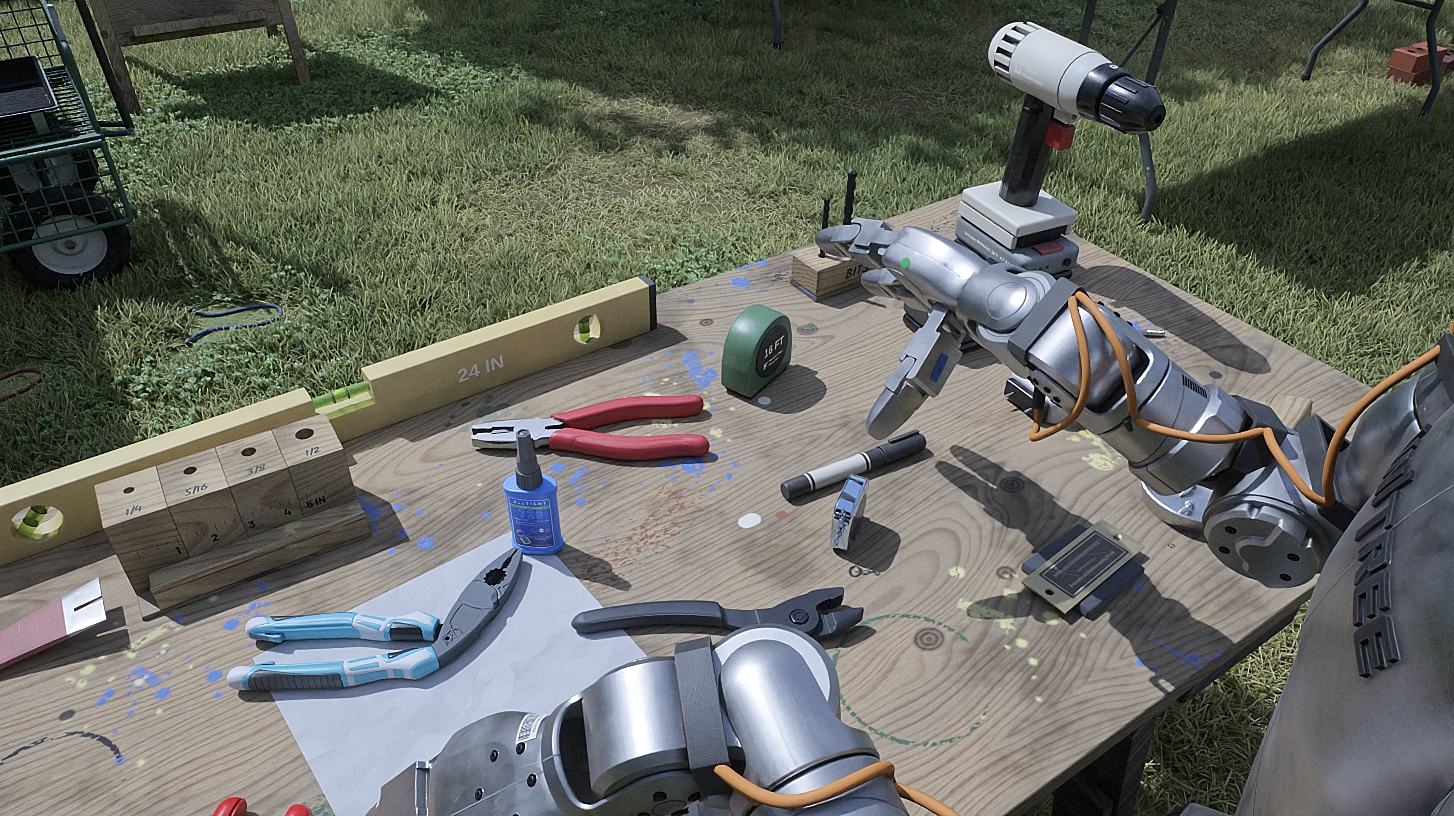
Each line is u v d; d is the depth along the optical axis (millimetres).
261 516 735
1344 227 2725
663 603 702
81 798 595
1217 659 692
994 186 1098
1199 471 553
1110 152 3107
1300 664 368
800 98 3519
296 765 615
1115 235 2710
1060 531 785
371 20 3975
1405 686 296
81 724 634
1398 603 315
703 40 3926
